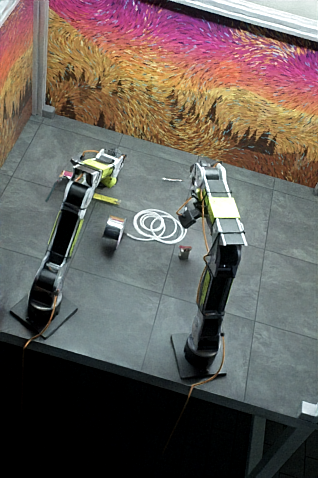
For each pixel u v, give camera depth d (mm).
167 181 2301
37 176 2203
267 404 1799
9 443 2439
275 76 2096
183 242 2128
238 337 1924
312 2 1925
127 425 2563
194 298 1988
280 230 2243
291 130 2241
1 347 2684
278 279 2098
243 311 1989
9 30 1895
